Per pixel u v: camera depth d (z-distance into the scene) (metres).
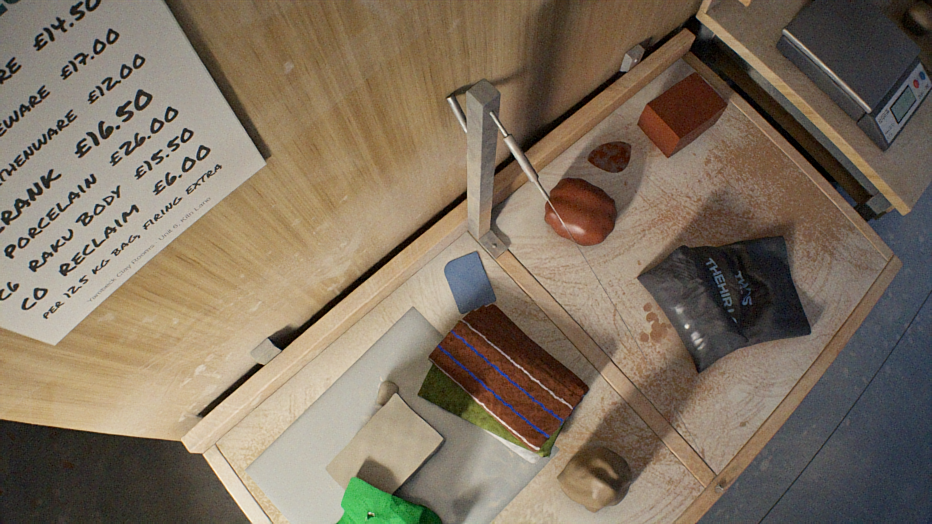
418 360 1.027
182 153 0.485
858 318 1.055
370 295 1.007
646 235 1.101
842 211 1.124
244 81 0.483
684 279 1.010
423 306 1.056
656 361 1.030
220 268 0.685
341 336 1.038
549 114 1.094
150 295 0.613
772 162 1.155
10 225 0.386
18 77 0.309
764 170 1.149
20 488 1.661
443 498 0.958
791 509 1.688
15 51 0.294
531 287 1.067
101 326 0.581
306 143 0.625
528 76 0.897
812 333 1.047
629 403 1.007
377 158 0.766
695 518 0.946
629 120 1.176
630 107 1.185
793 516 1.681
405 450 0.889
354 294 1.008
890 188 1.055
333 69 0.561
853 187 1.199
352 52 0.561
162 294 0.630
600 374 1.023
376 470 0.880
